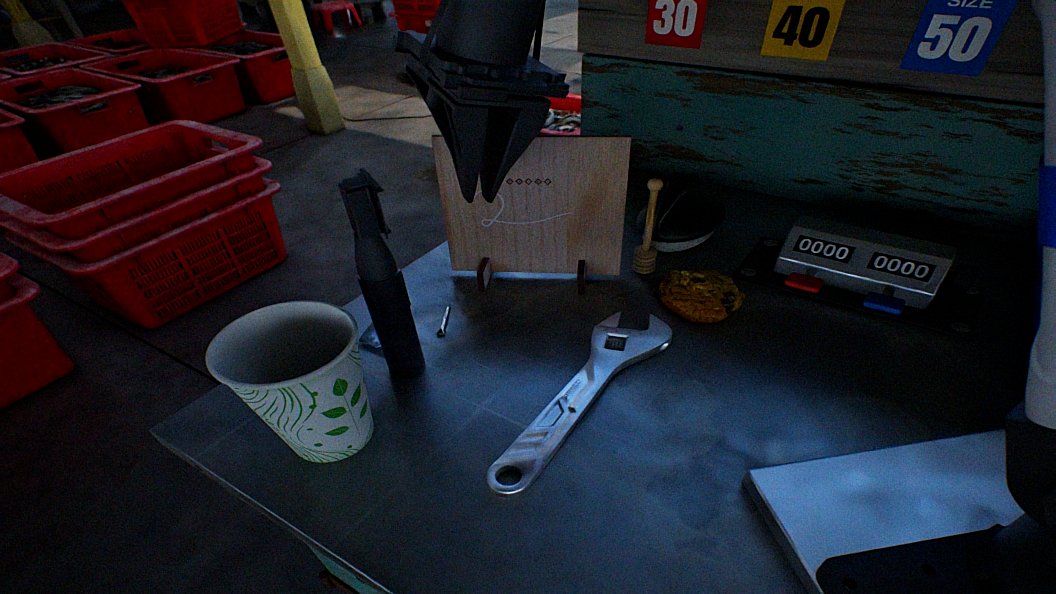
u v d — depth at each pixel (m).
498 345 0.469
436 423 0.405
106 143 1.712
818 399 0.410
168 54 3.328
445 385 0.434
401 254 1.986
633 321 0.487
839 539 0.310
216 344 0.331
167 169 1.872
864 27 0.508
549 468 0.372
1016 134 0.502
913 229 0.588
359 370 0.350
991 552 0.280
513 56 0.356
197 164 1.555
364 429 0.381
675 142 0.676
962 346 0.448
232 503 1.219
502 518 0.344
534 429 0.388
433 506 0.352
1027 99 0.482
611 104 0.687
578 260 0.522
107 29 5.259
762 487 0.337
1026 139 0.500
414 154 2.681
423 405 0.419
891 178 0.578
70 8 5.826
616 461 0.374
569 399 0.408
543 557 0.324
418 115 3.105
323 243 2.064
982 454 0.350
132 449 1.345
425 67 0.374
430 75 0.373
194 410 0.423
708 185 0.683
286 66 3.327
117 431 1.391
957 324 0.461
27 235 1.435
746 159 0.644
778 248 0.562
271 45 3.565
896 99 0.531
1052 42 0.162
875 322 0.475
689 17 0.516
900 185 0.578
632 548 0.326
